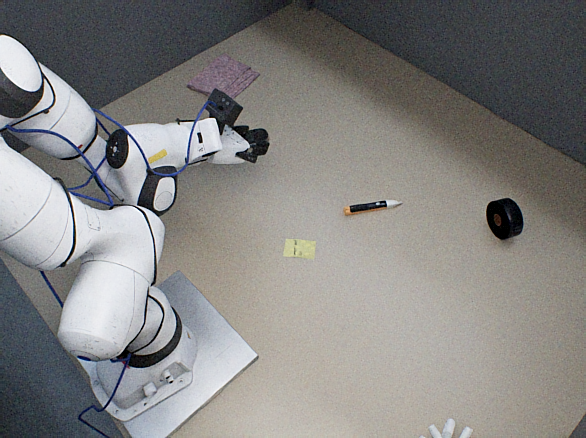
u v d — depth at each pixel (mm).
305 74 1582
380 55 1630
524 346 1059
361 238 1223
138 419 969
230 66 1585
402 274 1163
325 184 1322
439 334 1078
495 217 1205
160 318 838
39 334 2031
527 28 1242
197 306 1105
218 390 1000
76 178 1349
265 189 1316
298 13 1774
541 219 1247
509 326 1086
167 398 990
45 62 1299
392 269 1172
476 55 1399
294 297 1134
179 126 939
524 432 961
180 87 1556
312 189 1313
